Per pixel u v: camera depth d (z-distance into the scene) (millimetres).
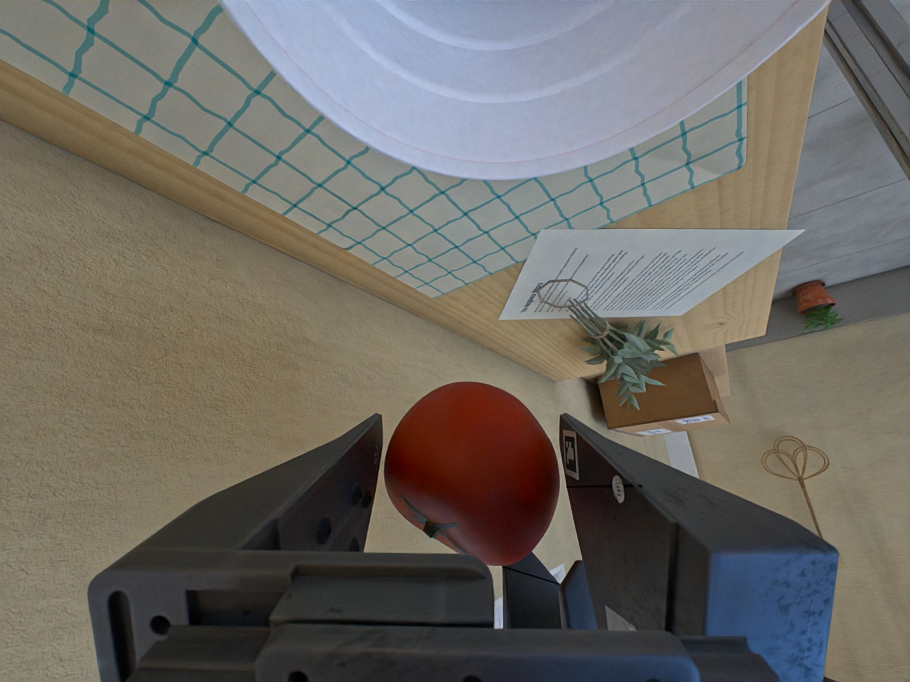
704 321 447
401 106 66
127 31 136
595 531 101
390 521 285
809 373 2277
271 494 77
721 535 62
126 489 168
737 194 243
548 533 493
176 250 211
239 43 143
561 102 71
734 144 204
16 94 154
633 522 80
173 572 55
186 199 214
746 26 54
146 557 58
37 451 149
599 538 99
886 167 1389
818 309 2249
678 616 66
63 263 170
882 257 2020
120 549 161
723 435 2453
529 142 71
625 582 84
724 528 63
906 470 1958
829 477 2121
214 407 206
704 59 59
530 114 72
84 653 145
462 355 433
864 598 1937
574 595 116
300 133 180
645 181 226
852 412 2128
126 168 191
